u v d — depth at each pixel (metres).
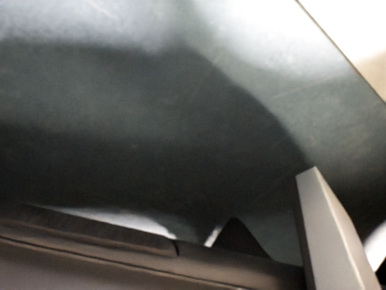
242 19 0.112
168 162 0.131
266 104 0.126
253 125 0.129
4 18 0.101
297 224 0.115
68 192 0.130
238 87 0.122
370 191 0.153
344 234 0.107
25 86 0.110
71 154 0.123
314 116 0.131
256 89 0.123
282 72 0.122
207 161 0.133
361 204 0.155
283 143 0.135
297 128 0.133
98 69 0.112
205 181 0.137
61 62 0.109
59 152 0.122
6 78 0.108
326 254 0.104
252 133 0.131
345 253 0.101
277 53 0.118
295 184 0.124
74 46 0.107
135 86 0.116
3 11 0.100
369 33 0.123
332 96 0.129
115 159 0.127
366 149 0.142
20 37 0.104
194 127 0.126
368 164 0.146
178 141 0.127
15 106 0.113
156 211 0.140
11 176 0.123
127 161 0.128
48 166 0.124
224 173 0.137
